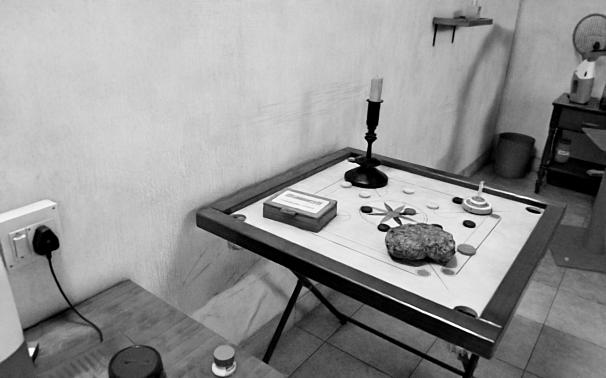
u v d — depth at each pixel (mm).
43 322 895
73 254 928
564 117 2767
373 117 1310
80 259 944
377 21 1645
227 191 1248
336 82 1538
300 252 970
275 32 1232
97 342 855
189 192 1137
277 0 1205
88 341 856
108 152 931
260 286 1503
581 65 2733
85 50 836
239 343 1495
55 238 826
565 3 2968
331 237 1072
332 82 1518
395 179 1419
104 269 998
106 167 936
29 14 741
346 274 903
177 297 1205
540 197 1289
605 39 2892
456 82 2495
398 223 1151
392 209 1223
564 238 2424
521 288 883
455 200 1274
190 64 1035
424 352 1636
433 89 2253
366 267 963
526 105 3301
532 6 3091
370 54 1669
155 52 955
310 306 1806
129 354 655
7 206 797
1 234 768
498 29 2870
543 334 1738
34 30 755
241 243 1049
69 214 898
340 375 1524
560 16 3008
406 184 1386
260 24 1178
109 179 949
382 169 1494
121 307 951
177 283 1191
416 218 1181
